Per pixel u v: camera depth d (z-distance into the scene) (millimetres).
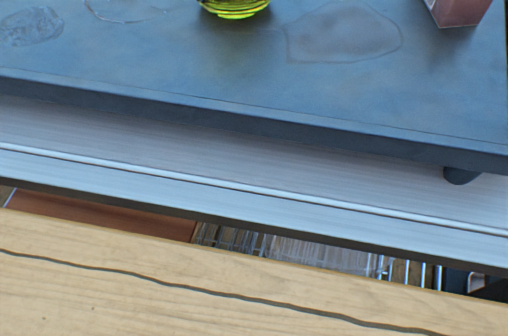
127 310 307
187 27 392
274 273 321
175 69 366
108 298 312
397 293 314
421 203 373
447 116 341
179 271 322
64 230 339
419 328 301
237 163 393
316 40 384
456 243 354
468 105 346
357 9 405
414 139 315
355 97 350
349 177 386
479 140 315
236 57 373
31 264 325
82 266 324
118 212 719
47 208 723
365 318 305
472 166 330
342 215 367
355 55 375
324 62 370
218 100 334
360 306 309
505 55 375
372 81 359
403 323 303
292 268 323
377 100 349
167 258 327
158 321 304
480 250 351
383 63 370
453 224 312
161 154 398
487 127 335
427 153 326
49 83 344
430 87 356
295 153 399
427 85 357
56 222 342
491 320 304
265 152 400
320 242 378
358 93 353
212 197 376
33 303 310
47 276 320
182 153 399
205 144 404
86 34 388
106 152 399
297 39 385
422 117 340
